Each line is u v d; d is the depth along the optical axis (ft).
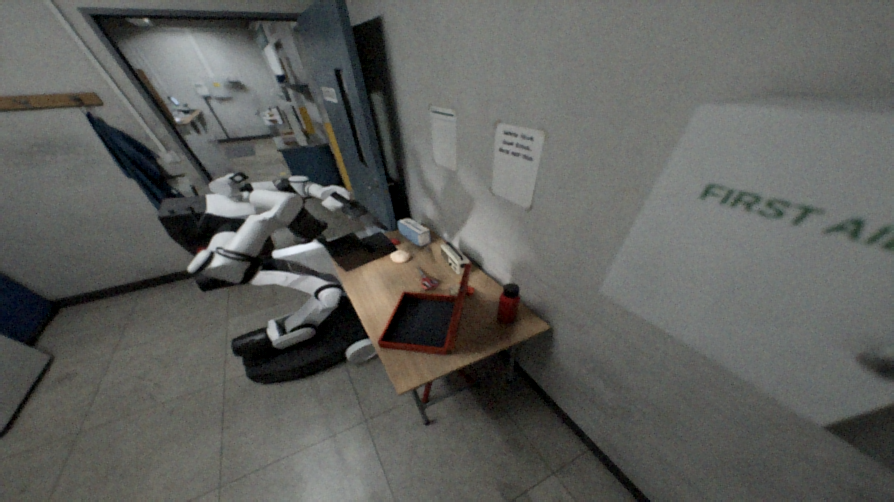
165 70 20.016
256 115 23.791
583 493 3.859
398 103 4.901
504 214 3.622
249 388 5.286
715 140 1.212
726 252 1.346
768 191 1.141
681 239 1.490
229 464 4.270
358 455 4.318
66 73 4.992
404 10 3.613
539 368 4.573
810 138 0.997
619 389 3.160
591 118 2.152
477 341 3.528
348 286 4.494
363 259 3.783
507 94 2.752
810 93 1.267
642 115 1.858
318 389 5.229
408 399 5.021
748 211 1.217
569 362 3.774
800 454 1.902
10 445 4.585
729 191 1.242
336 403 5.000
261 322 6.669
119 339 6.367
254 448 4.441
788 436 1.918
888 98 1.110
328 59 5.018
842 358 1.161
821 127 0.968
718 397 2.222
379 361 5.688
